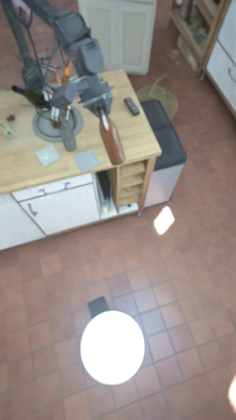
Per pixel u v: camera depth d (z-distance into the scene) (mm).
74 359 1642
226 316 1768
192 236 2016
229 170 2286
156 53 2960
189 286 1849
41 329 1713
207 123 2518
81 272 1878
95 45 637
